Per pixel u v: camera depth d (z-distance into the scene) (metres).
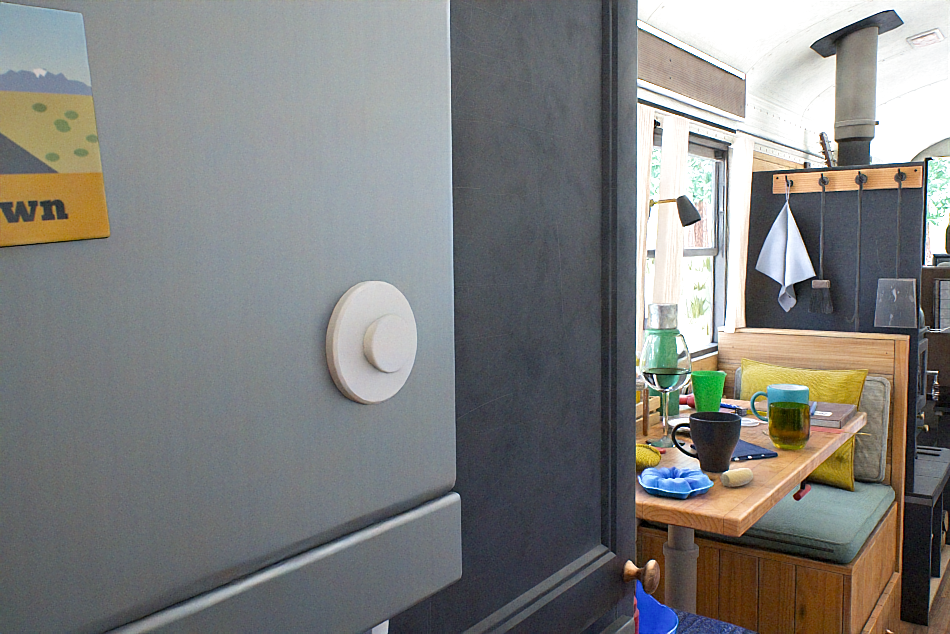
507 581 0.602
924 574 2.486
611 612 0.773
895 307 2.436
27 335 0.181
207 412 0.220
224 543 0.226
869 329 2.523
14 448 0.180
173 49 0.208
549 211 0.630
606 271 0.705
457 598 0.553
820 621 1.939
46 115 0.178
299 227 0.244
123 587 0.202
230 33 0.221
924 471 2.720
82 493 0.193
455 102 0.530
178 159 0.210
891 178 2.443
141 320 0.203
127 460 0.202
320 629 0.257
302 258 0.245
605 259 0.704
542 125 0.617
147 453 0.206
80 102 0.184
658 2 2.016
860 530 1.993
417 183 0.287
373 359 0.259
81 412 0.192
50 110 0.179
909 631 2.461
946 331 4.183
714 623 1.417
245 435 0.231
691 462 1.558
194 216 0.215
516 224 0.594
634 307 0.741
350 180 0.260
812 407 1.931
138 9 0.200
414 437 0.291
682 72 2.239
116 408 0.199
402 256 0.282
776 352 2.541
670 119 2.123
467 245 0.547
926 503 2.468
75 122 0.184
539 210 0.619
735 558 2.046
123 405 0.200
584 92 0.668
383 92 0.271
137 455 0.204
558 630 0.650
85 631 0.195
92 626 0.197
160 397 0.209
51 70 0.179
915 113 4.315
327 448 0.257
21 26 0.173
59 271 0.186
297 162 0.242
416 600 0.296
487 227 0.564
